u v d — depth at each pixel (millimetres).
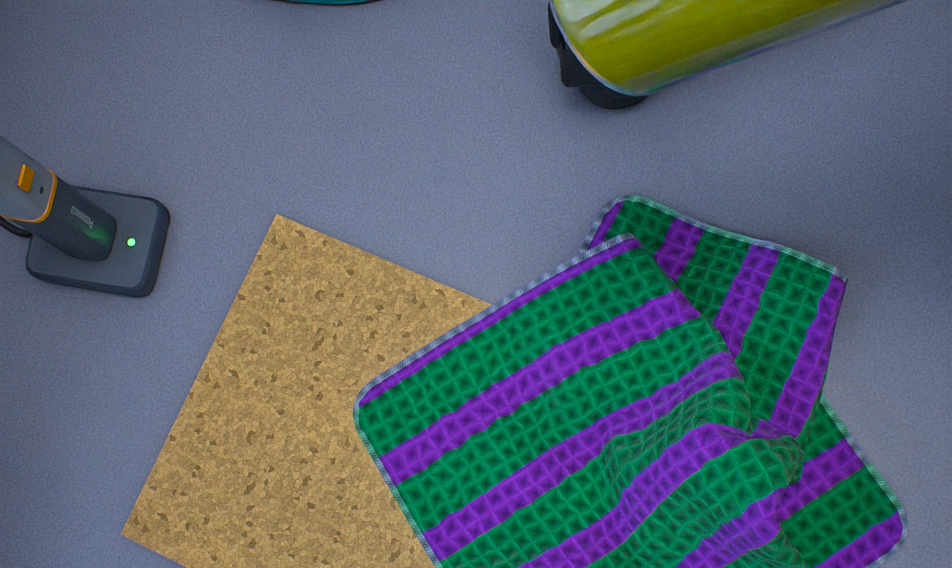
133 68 734
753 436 614
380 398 673
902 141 683
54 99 734
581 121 702
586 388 651
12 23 748
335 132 713
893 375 656
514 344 671
